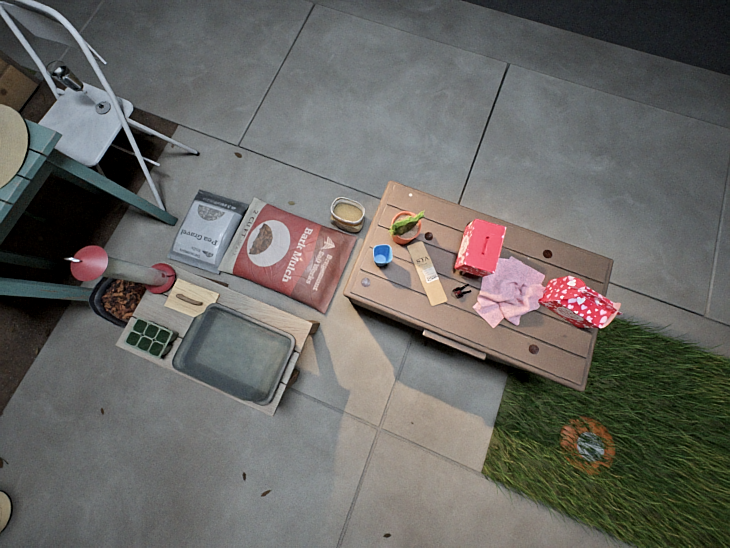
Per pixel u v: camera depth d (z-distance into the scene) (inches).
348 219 57.65
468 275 37.72
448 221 39.35
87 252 30.34
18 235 63.19
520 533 50.23
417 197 40.17
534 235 38.77
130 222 63.51
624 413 51.71
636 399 51.43
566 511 50.69
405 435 53.71
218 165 66.20
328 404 55.14
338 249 58.12
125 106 48.83
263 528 50.90
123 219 63.68
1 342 58.36
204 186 65.13
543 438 53.14
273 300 59.41
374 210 63.34
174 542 50.66
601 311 32.45
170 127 68.59
